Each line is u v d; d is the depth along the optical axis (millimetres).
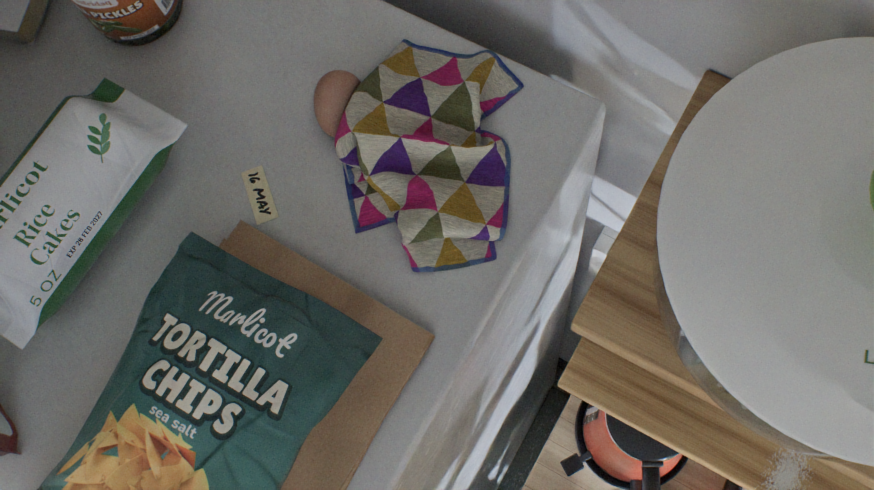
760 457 898
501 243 698
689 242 500
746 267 483
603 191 1052
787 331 471
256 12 782
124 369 629
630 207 1053
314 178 728
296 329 624
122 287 712
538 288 903
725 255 488
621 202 1053
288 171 732
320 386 609
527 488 1348
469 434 963
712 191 502
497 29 826
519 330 927
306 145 738
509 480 2229
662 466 1135
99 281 716
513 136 725
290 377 610
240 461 586
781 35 615
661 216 514
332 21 773
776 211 489
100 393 687
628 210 1065
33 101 773
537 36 798
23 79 780
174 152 746
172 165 742
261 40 773
